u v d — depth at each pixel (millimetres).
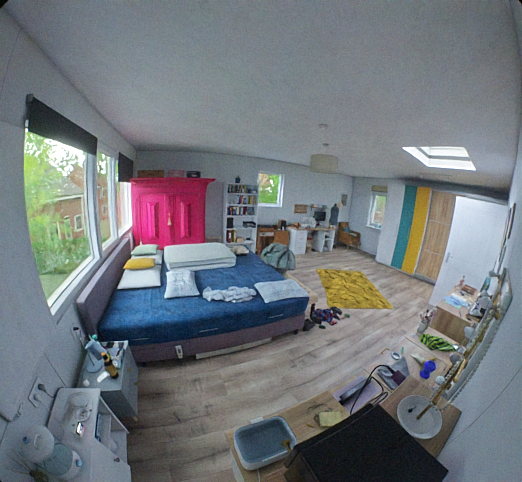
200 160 4327
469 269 2273
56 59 471
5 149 362
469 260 2277
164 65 911
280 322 2107
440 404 271
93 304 1280
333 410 603
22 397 312
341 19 503
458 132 1177
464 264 2361
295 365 1848
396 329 2369
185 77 1109
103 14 343
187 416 1173
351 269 4686
